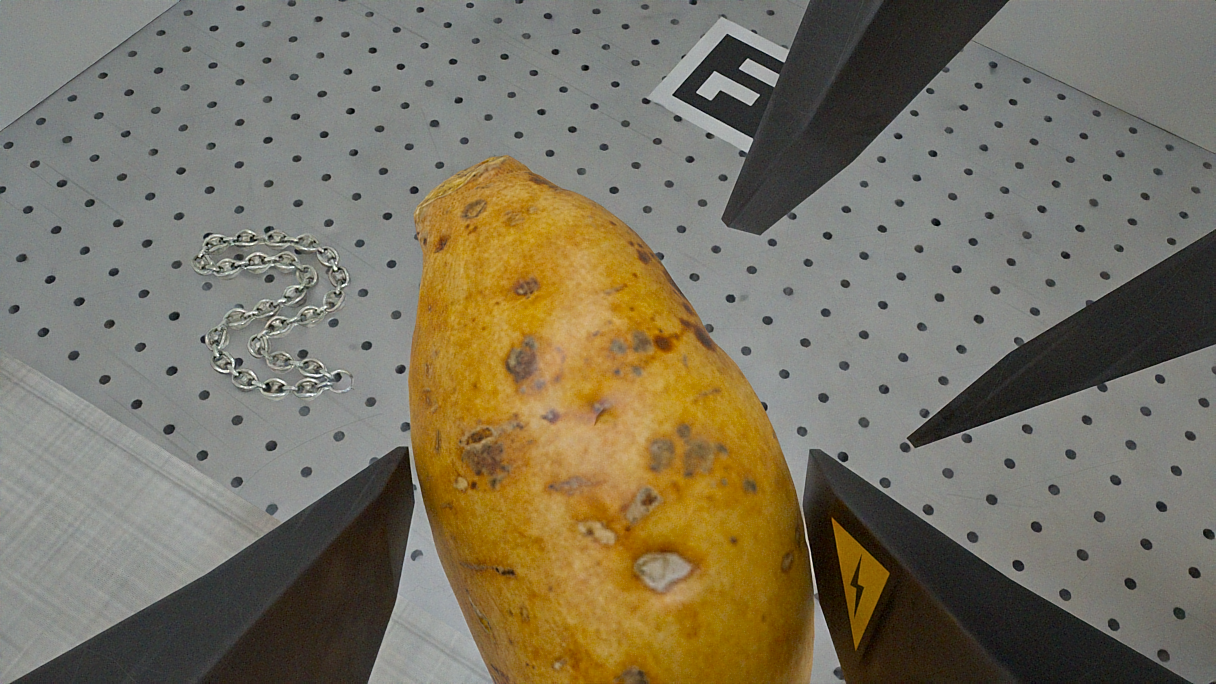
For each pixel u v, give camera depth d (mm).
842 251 530
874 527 100
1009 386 90
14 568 425
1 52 526
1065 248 536
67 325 490
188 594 86
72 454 453
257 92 574
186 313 496
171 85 575
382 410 472
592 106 582
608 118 573
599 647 102
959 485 462
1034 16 577
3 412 462
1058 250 535
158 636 79
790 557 113
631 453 105
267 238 515
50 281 508
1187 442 478
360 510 104
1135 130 584
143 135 555
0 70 531
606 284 112
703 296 512
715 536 104
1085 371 85
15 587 421
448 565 119
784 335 501
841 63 98
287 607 87
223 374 477
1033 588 438
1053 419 482
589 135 566
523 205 118
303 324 490
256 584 87
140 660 75
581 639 103
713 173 555
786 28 617
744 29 615
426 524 443
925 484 462
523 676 109
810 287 517
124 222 523
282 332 486
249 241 514
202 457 463
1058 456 471
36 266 507
